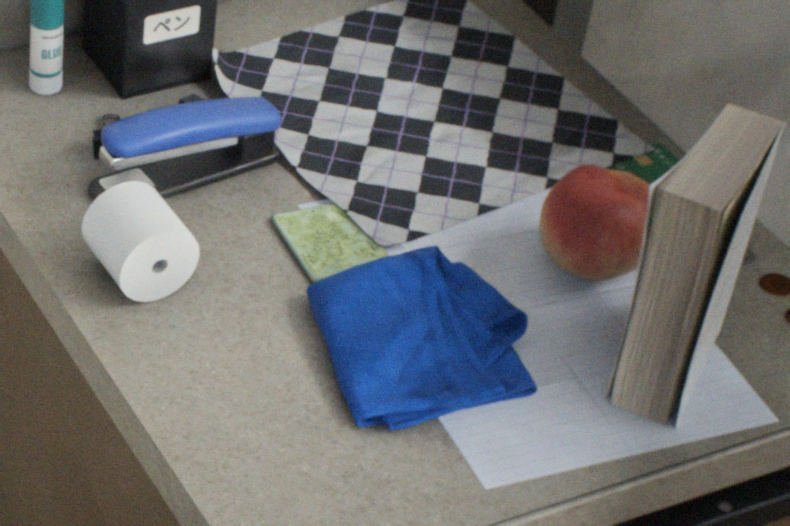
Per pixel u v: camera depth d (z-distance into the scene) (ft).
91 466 4.762
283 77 5.333
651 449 4.368
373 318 4.546
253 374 4.502
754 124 4.264
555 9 5.990
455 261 4.808
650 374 4.366
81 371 4.654
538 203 4.980
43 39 5.134
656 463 4.339
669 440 4.390
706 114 6.822
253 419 4.398
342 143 5.130
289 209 4.934
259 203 4.947
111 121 5.173
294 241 4.815
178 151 4.912
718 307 4.412
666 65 6.584
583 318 4.673
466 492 4.258
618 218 4.600
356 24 5.526
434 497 4.245
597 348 4.599
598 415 4.439
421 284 4.612
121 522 4.668
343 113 5.224
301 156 5.072
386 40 5.474
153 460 4.372
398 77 5.349
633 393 4.419
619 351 4.382
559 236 4.661
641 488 4.309
